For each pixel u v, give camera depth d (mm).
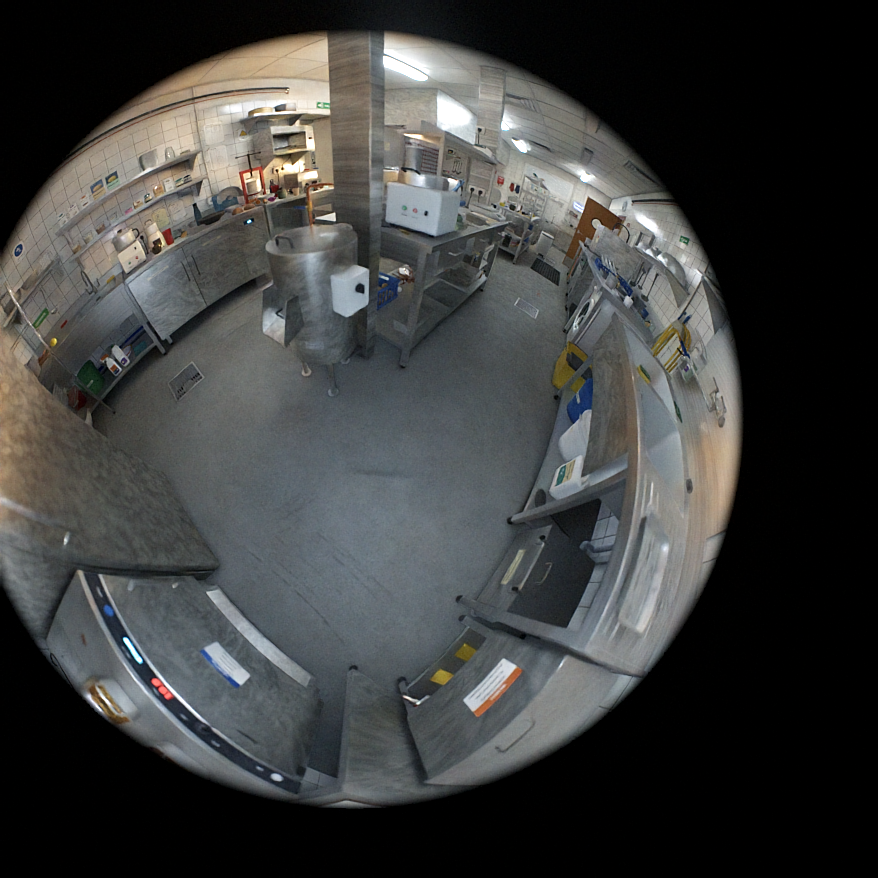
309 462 1332
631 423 431
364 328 1442
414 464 1317
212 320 2027
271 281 2319
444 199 716
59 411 442
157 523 765
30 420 248
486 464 1299
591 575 616
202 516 1161
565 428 1209
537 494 1001
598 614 190
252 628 761
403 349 1498
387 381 1594
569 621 523
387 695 564
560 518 939
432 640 830
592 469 579
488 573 990
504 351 1759
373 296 1256
